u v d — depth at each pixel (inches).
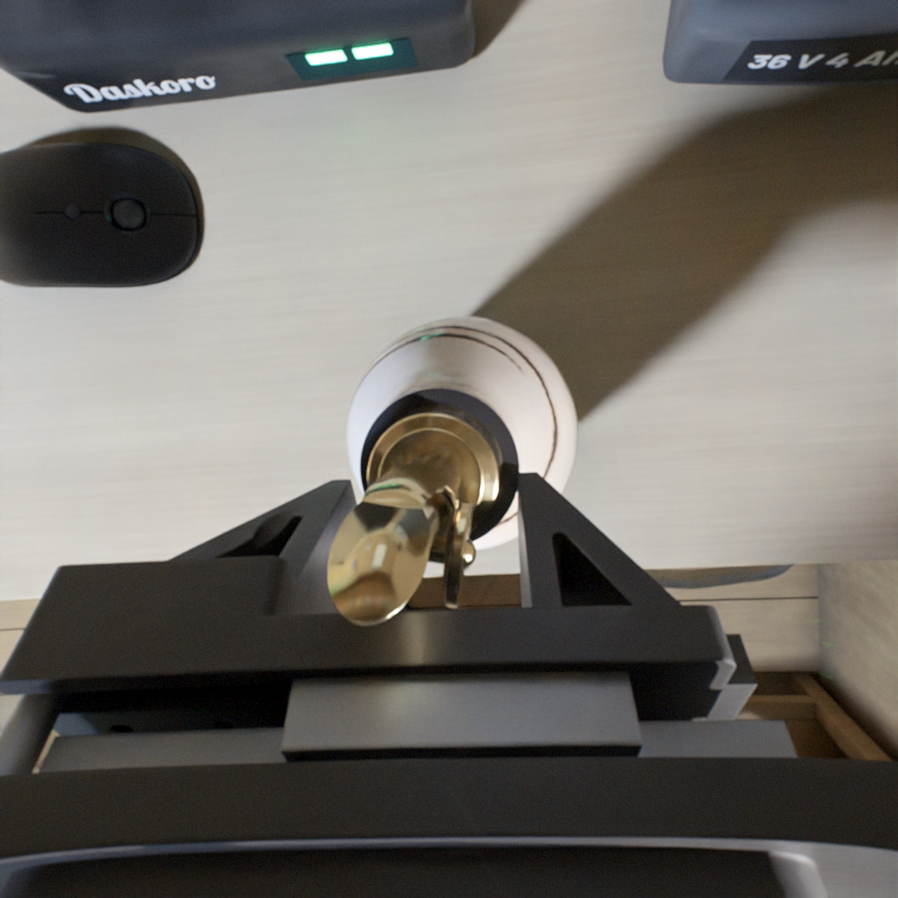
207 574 3.33
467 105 11.09
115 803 2.61
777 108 10.57
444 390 5.10
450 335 6.50
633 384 11.40
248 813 2.54
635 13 10.62
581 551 4.47
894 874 2.55
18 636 53.09
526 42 10.85
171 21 9.47
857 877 2.65
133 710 3.28
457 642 2.96
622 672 2.92
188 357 12.25
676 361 11.27
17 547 13.18
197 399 12.34
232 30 9.45
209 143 11.66
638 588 4.21
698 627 2.94
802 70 9.35
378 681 2.96
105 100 11.03
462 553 3.83
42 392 12.67
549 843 2.47
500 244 11.33
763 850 2.47
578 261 11.22
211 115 11.59
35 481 12.94
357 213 11.54
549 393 6.44
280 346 12.02
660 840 2.41
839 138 10.54
